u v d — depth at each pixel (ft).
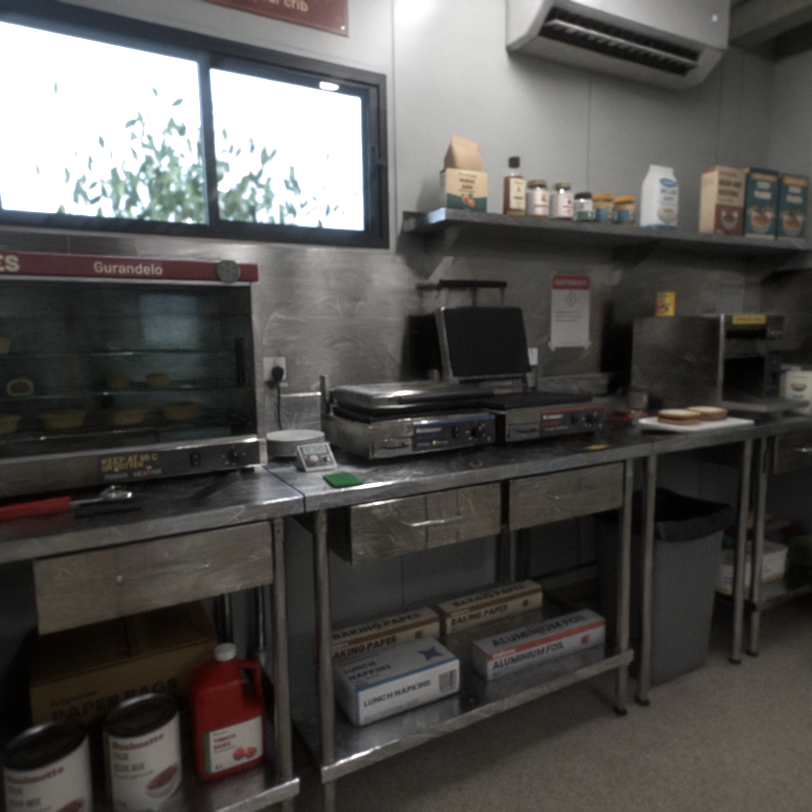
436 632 6.686
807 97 9.644
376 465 5.262
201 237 5.983
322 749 4.772
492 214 6.547
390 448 5.132
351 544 4.553
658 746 6.002
